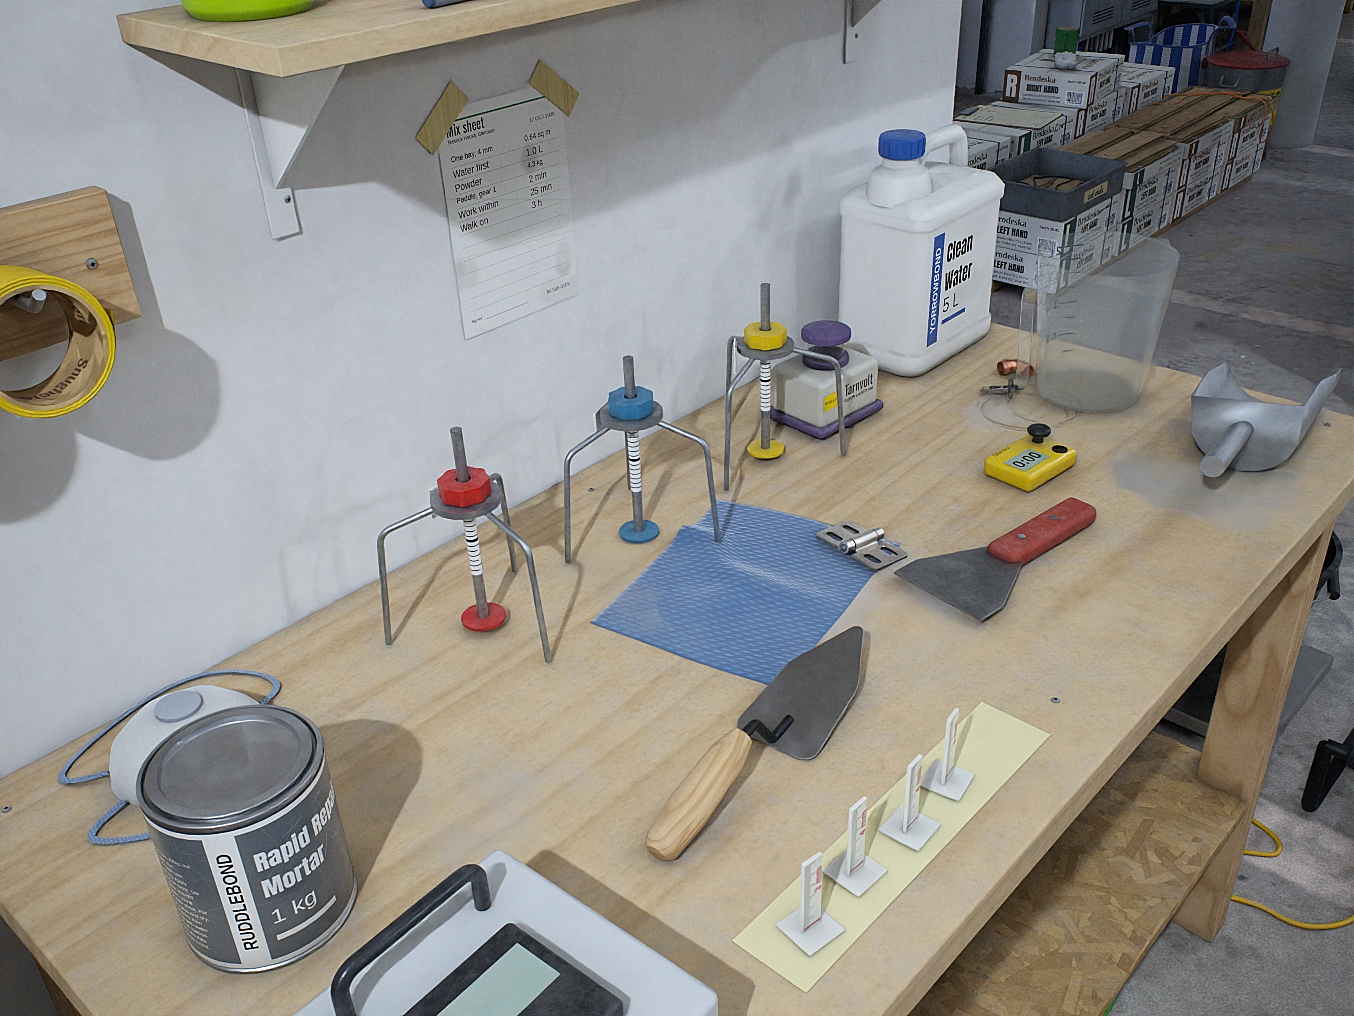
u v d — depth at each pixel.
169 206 0.920
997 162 3.994
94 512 0.956
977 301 1.554
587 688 1.030
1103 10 5.852
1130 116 4.334
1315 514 1.216
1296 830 1.927
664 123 1.276
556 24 1.131
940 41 1.600
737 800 0.912
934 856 0.858
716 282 1.423
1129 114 4.412
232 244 0.967
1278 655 1.497
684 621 1.102
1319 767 1.884
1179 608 1.093
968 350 1.578
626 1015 0.674
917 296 1.455
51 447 0.915
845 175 1.542
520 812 0.911
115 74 0.863
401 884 0.857
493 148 1.122
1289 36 4.850
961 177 1.480
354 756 0.970
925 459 1.340
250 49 0.751
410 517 1.034
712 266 1.408
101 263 0.879
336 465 1.110
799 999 0.765
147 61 0.875
